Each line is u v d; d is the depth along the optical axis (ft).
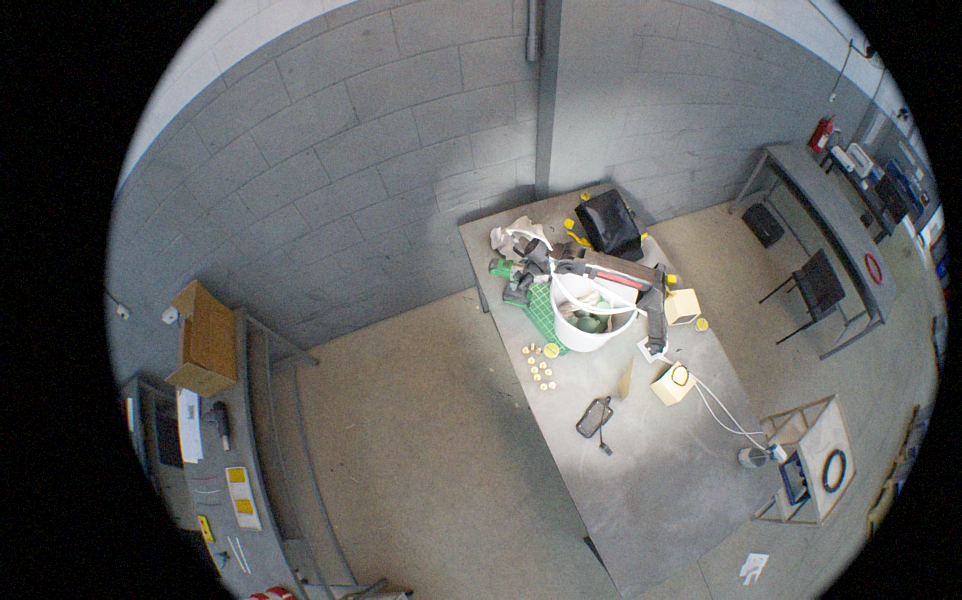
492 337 6.704
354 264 4.990
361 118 2.996
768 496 2.652
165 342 3.395
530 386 3.502
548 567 4.425
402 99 3.046
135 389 2.572
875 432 4.747
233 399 3.130
